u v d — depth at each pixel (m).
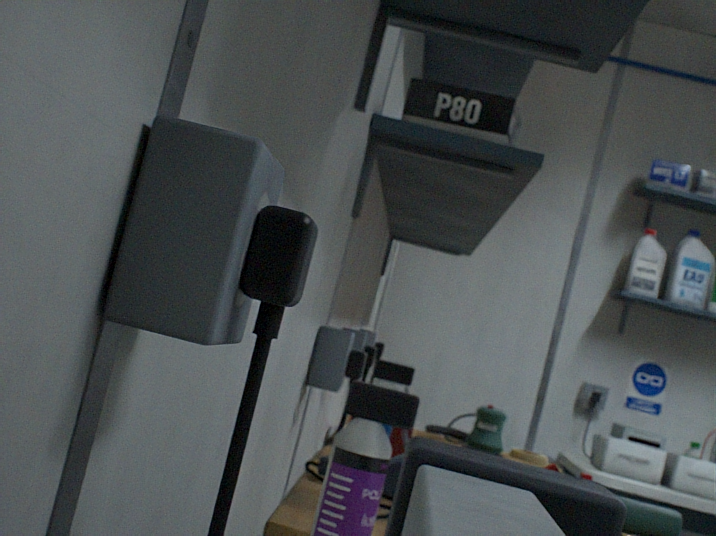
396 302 4.122
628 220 4.101
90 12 0.354
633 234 4.097
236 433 0.474
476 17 1.224
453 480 0.786
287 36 0.723
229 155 0.441
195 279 0.438
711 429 4.039
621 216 4.103
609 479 3.504
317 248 1.258
